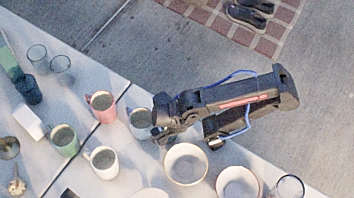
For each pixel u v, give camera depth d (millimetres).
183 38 2354
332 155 2015
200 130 1253
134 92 1312
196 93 967
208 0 2491
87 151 1118
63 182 1152
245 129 1072
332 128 2093
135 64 2249
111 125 1250
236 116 1054
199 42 2343
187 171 1177
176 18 2429
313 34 2411
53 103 1281
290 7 2502
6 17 1455
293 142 2045
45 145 1207
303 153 2016
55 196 1130
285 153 2013
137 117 1230
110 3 2473
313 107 2153
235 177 1154
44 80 1323
